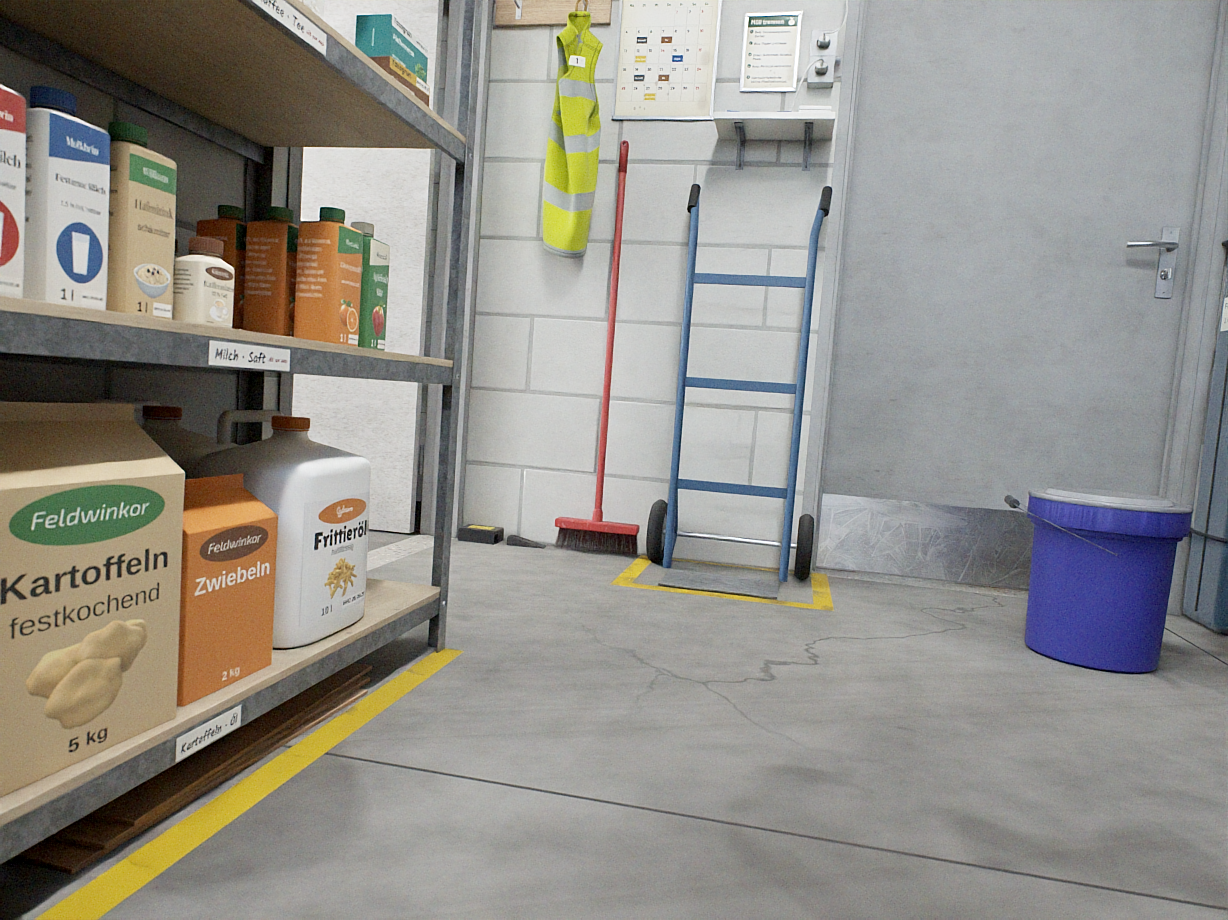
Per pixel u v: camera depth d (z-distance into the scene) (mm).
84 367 1313
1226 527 2229
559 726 1304
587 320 2776
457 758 1166
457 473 2835
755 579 2491
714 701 1464
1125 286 2514
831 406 2712
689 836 1002
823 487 2732
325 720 1262
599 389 2780
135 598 867
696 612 2078
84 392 1317
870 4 2614
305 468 1188
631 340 2748
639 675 1573
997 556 2634
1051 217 2545
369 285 1359
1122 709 1581
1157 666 1855
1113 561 1794
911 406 2661
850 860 975
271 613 1121
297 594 1194
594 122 2620
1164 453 2513
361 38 1395
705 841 993
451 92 2758
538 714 1347
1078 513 1812
